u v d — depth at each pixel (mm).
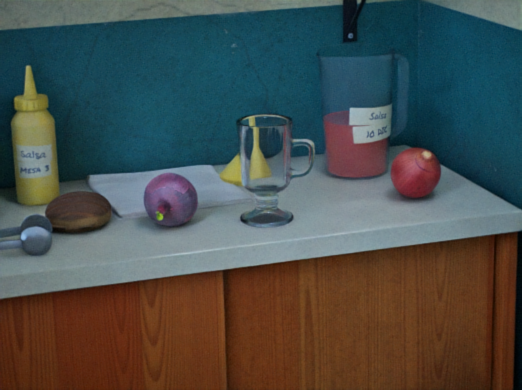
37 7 1935
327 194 1907
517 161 1850
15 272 1620
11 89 1955
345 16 2078
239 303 1758
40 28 1944
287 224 1776
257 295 1763
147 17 1988
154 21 1993
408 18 2117
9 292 1618
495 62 1882
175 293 1704
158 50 2007
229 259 1695
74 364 1688
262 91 2075
